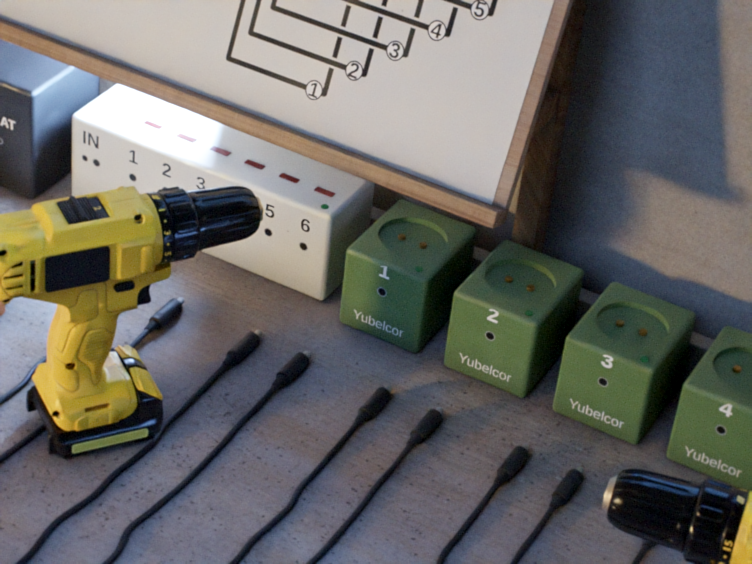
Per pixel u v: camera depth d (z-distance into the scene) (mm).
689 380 1351
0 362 1407
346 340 1465
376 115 1348
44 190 1583
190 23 1397
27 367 1405
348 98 1354
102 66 1417
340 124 1360
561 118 1427
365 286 1448
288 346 1453
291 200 1466
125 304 1285
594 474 1369
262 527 1290
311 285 1495
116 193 1263
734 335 1397
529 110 1302
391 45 1335
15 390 1378
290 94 1373
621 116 1426
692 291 1470
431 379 1437
